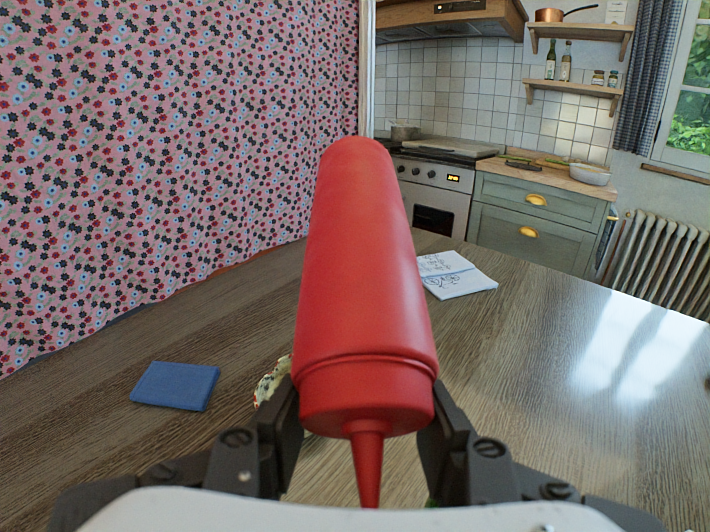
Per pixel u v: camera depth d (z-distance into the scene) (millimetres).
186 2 480
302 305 112
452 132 1900
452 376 483
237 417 406
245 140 737
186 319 605
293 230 954
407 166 1551
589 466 312
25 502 238
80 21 354
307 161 910
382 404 79
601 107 1262
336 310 98
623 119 1161
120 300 598
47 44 332
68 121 407
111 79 429
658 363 458
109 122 459
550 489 57
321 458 357
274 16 640
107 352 496
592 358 493
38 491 253
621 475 291
